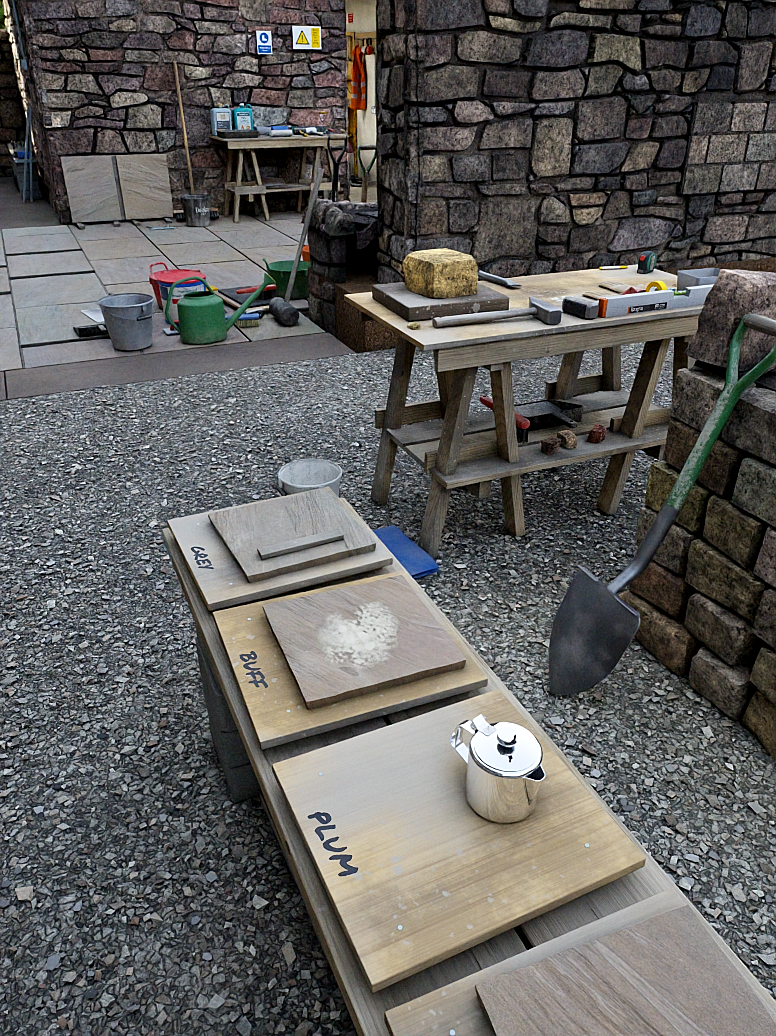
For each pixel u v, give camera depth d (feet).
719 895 5.137
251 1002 4.538
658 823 5.623
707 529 6.500
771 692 6.087
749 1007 2.899
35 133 31.741
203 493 9.922
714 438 6.099
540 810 3.745
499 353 7.603
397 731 4.184
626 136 15.234
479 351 7.501
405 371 8.988
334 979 4.648
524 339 7.650
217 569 5.518
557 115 14.530
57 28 24.191
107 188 26.295
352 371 13.932
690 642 6.860
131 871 5.261
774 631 5.980
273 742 4.148
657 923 3.180
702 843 5.459
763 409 5.877
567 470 10.544
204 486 10.079
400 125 13.699
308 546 5.628
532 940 3.337
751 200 17.030
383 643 4.701
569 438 8.735
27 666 7.050
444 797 3.808
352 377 13.627
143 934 4.883
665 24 14.612
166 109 26.262
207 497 9.785
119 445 11.150
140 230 25.801
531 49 13.665
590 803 3.783
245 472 10.443
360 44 34.638
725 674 6.421
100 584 8.170
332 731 4.377
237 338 15.567
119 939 4.857
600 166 15.196
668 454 6.823
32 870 5.263
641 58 14.723
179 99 26.040
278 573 5.444
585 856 3.528
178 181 27.361
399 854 3.531
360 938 3.189
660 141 15.659
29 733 6.351
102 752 6.166
